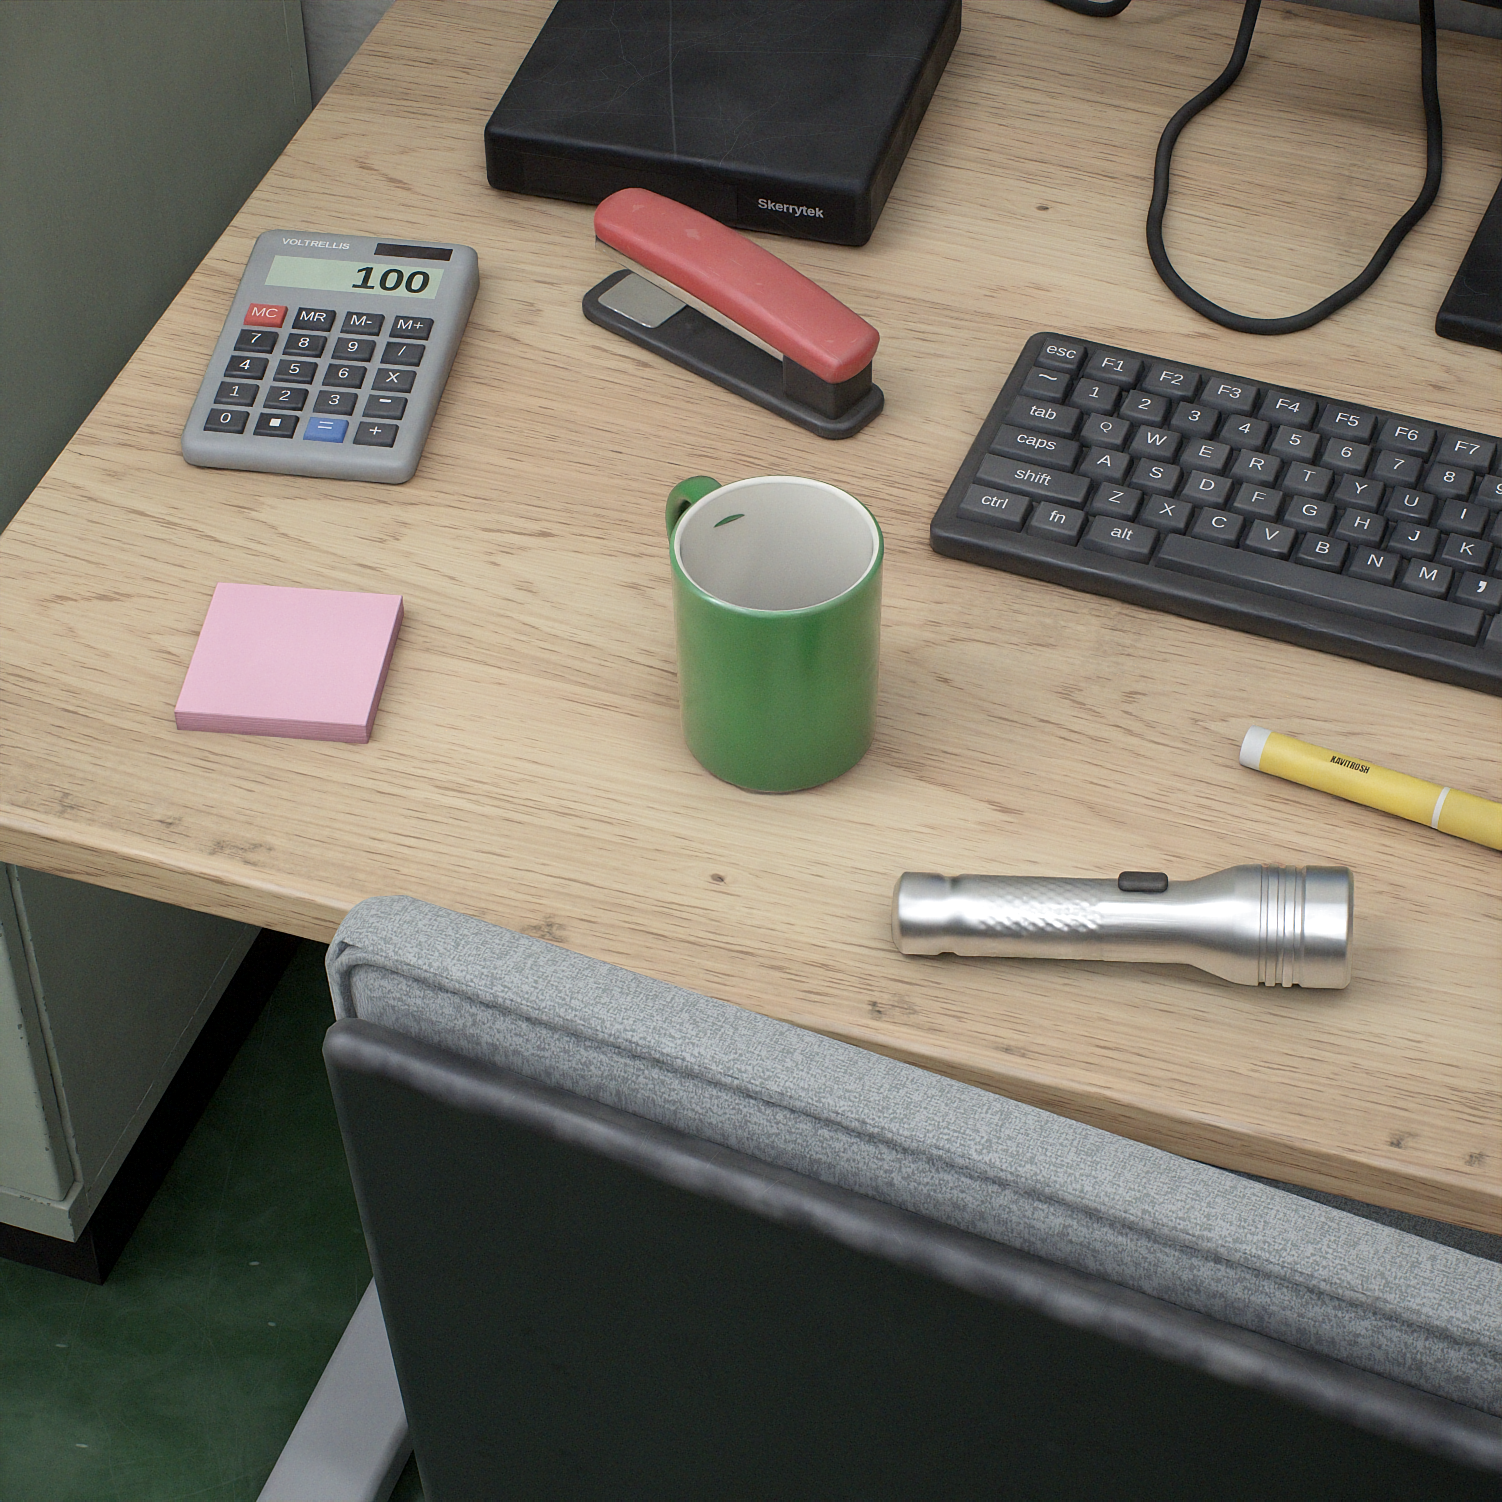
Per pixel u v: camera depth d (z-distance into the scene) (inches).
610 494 62.34
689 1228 45.50
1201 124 69.58
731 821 56.91
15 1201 83.50
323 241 66.14
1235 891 53.45
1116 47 71.41
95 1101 83.16
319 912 56.06
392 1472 81.87
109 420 63.93
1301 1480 43.59
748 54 68.63
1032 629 59.85
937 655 59.45
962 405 63.85
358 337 64.40
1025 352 63.65
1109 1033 53.78
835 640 55.26
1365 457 61.28
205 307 66.11
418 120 70.04
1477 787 57.18
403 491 62.48
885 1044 53.81
